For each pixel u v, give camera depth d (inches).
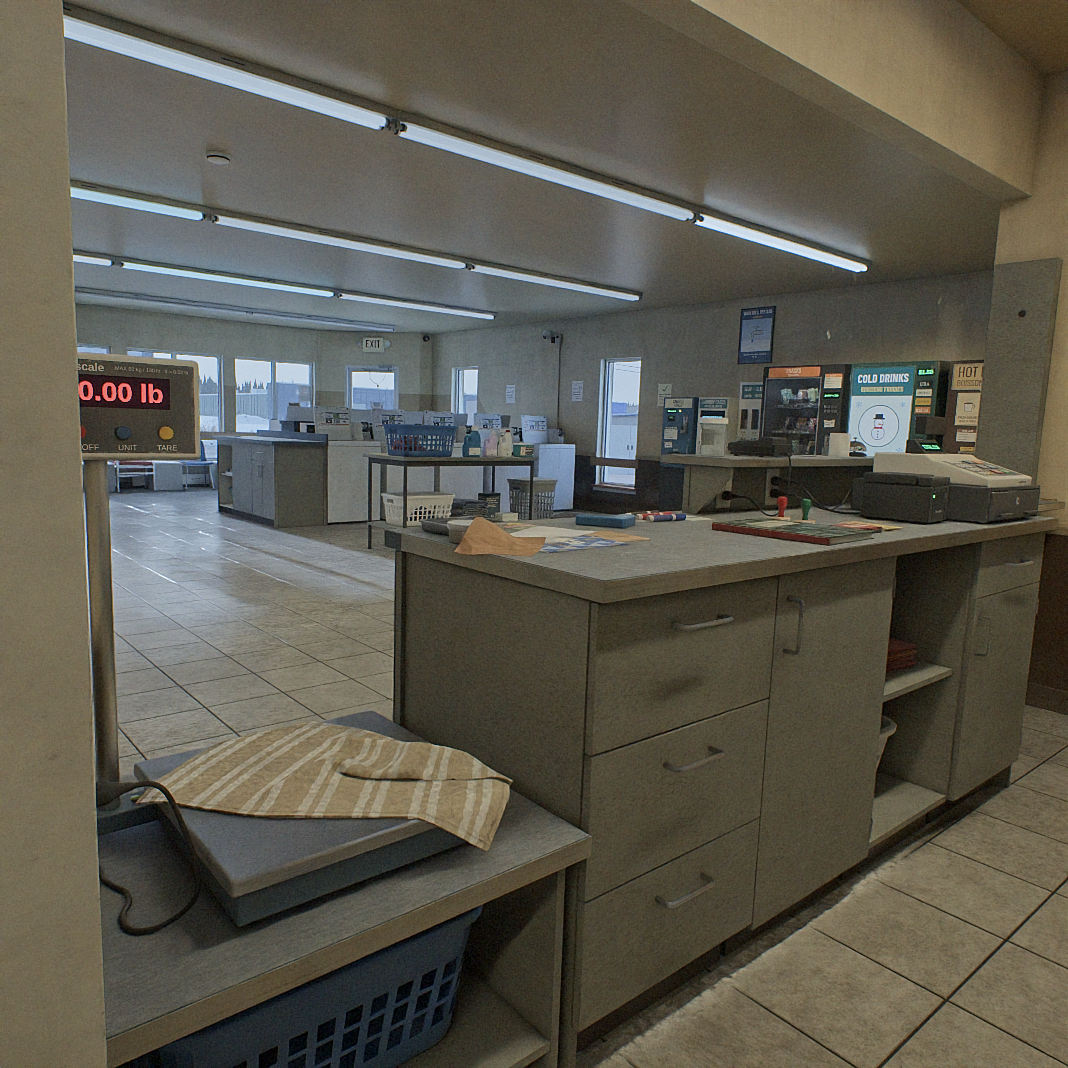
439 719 65.35
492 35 125.72
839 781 74.58
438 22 122.22
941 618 92.71
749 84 140.20
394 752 52.67
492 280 339.27
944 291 297.12
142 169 201.18
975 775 96.92
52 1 25.89
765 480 100.25
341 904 43.24
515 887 47.64
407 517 287.58
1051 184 133.70
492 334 502.75
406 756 50.64
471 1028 54.96
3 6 25.10
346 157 186.61
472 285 353.19
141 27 126.95
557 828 52.23
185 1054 41.40
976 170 123.86
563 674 53.45
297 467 336.16
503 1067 51.72
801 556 63.48
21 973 28.88
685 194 206.61
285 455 332.15
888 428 285.15
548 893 53.28
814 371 304.53
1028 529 95.12
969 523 91.03
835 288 329.27
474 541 60.01
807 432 316.68
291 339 539.42
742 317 363.52
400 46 130.47
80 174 207.25
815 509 101.81
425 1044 52.36
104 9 121.75
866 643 74.60
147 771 50.61
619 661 52.67
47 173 26.38
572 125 162.05
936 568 92.79
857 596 72.35
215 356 512.33
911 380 278.00
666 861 58.76
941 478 88.78
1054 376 135.10
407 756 50.61
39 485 27.34
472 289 363.69
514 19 120.54
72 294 27.27
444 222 243.96
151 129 172.58
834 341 331.03
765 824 67.05
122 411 45.52
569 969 54.87
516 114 157.32
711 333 377.19
